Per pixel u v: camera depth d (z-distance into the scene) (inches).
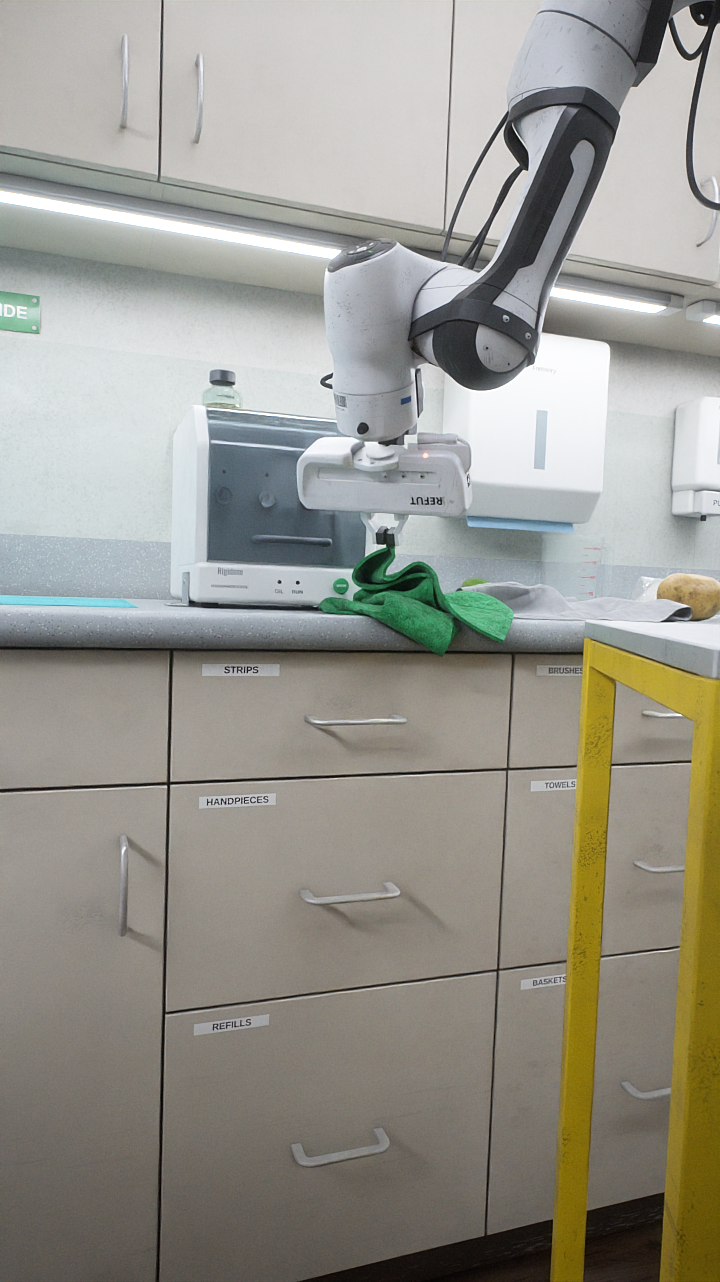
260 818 35.82
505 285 29.08
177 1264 36.14
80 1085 34.21
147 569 55.48
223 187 43.25
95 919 33.89
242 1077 36.45
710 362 69.75
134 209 44.61
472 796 39.08
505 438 58.41
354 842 37.32
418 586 37.70
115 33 41.04
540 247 29.09
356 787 37.15
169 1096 35.46
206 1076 35.92
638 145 50.97
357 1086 38.29
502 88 47.82
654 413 68.35
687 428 67.09
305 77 44.17
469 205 47.71
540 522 62.32
